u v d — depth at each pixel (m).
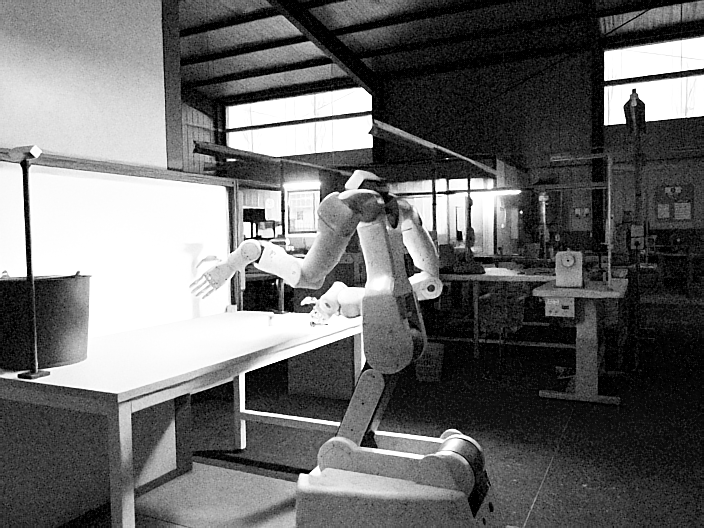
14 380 1.611
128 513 1.483
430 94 14.783
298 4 11.720
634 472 2.730
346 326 2.567
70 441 2.263
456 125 14.514
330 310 2.183
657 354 5.378
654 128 12.576
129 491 1.486
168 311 2.661
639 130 4.591
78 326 1.802
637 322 4.723
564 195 13.459
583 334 3.862
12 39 2.052
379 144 15.356
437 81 14.675
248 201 17.471
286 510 2.413
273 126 16.951
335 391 4.078
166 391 1.602
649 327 6.930
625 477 2.675
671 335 6.362
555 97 13.450
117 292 2.400
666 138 12.483
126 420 1.477
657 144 12.564
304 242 16.494
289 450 3.097
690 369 4.764
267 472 2.809
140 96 2.571
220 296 2.992
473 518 1.687
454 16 12.115
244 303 6.081
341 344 4.040
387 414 3.699
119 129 2.469
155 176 2.534
